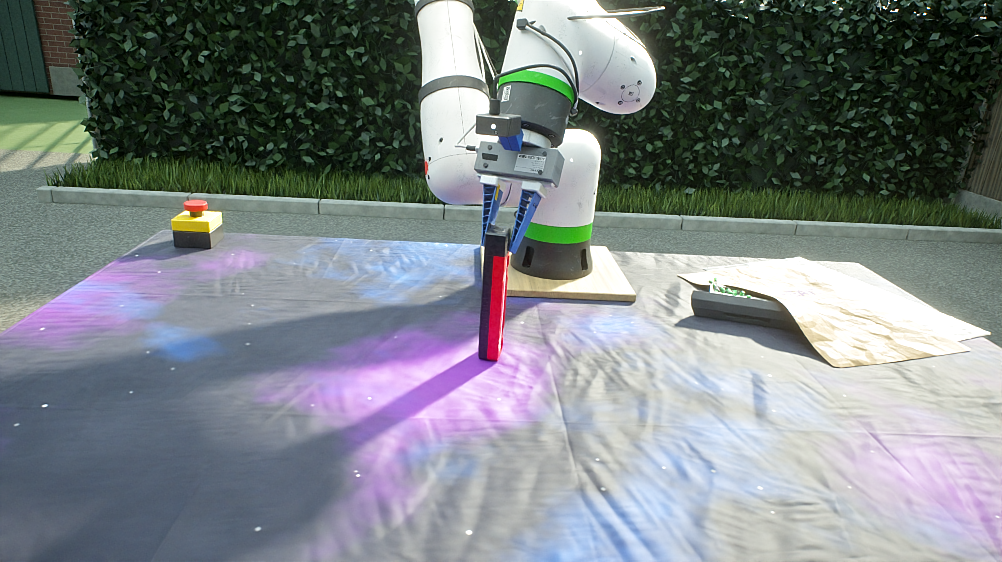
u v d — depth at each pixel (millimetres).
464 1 1114
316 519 577
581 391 815
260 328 921
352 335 919
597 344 943
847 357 948
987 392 885
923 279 4153
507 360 879
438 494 618
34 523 554
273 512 582
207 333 897
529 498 621
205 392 758
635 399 805
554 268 1138
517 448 694
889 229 4999
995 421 815
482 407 765
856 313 1117
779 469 691
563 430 732
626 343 953
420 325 964
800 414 798
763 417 786
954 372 935
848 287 1243
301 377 803
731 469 685
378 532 567
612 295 1099
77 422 689
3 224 3992
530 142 821
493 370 851
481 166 853
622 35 889
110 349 839
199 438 676
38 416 695
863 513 634
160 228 4118
